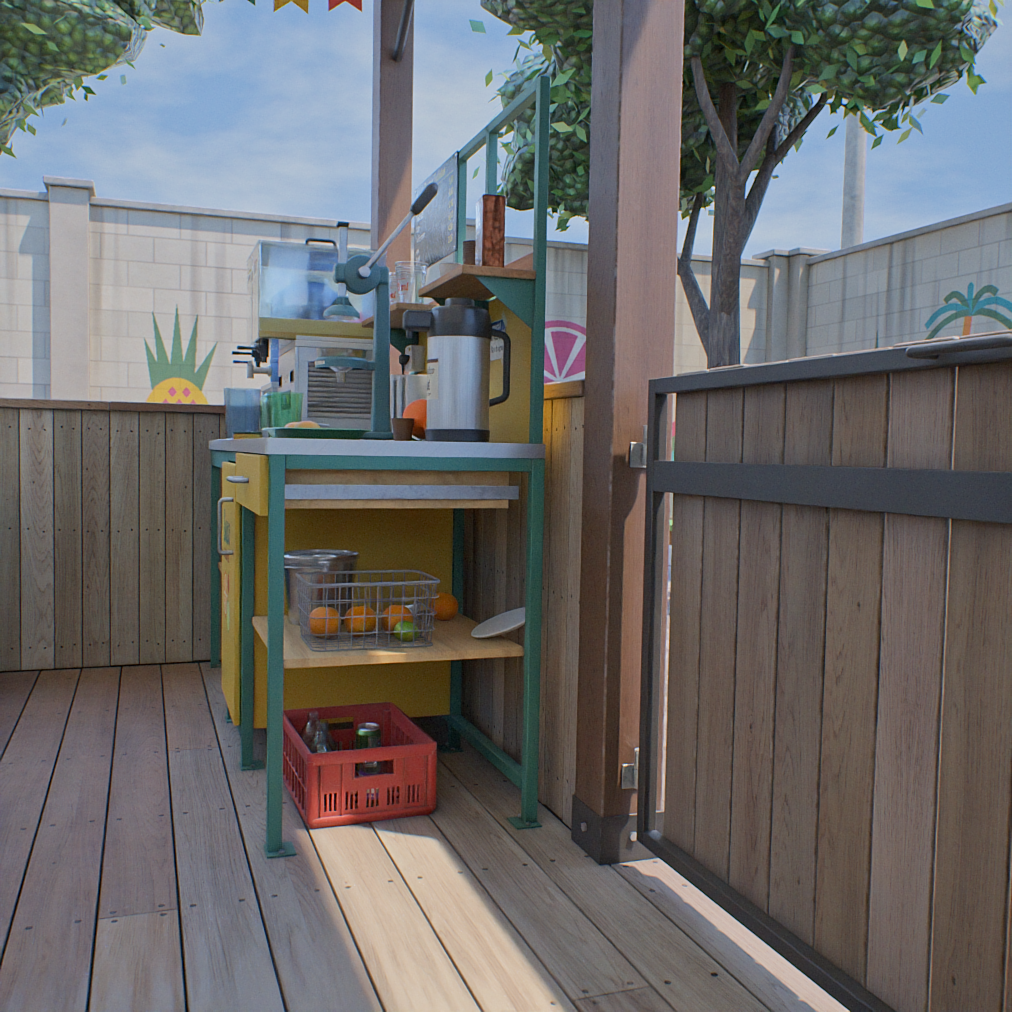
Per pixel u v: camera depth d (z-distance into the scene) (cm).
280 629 206.8
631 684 206.5
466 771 265.1
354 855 209.1
